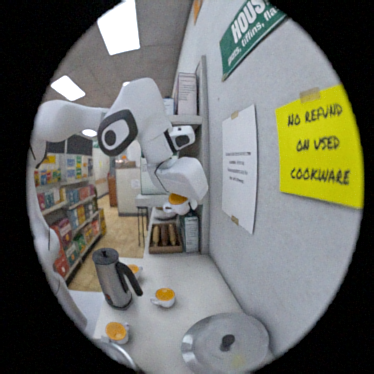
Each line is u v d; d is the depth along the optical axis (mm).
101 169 6456
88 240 1915
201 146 763
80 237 1652
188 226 808
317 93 123
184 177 316
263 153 307
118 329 209
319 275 125
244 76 339
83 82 1981
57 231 1018
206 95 684
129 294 364
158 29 1361
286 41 146
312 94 135
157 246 817
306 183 180
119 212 3978
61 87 1579
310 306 118
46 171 982
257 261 322
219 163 586
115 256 349
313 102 138
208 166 718
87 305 386
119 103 259
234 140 438
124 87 249
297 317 138
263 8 146
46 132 187
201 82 676
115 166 4914
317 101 129
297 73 156
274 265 254
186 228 806
